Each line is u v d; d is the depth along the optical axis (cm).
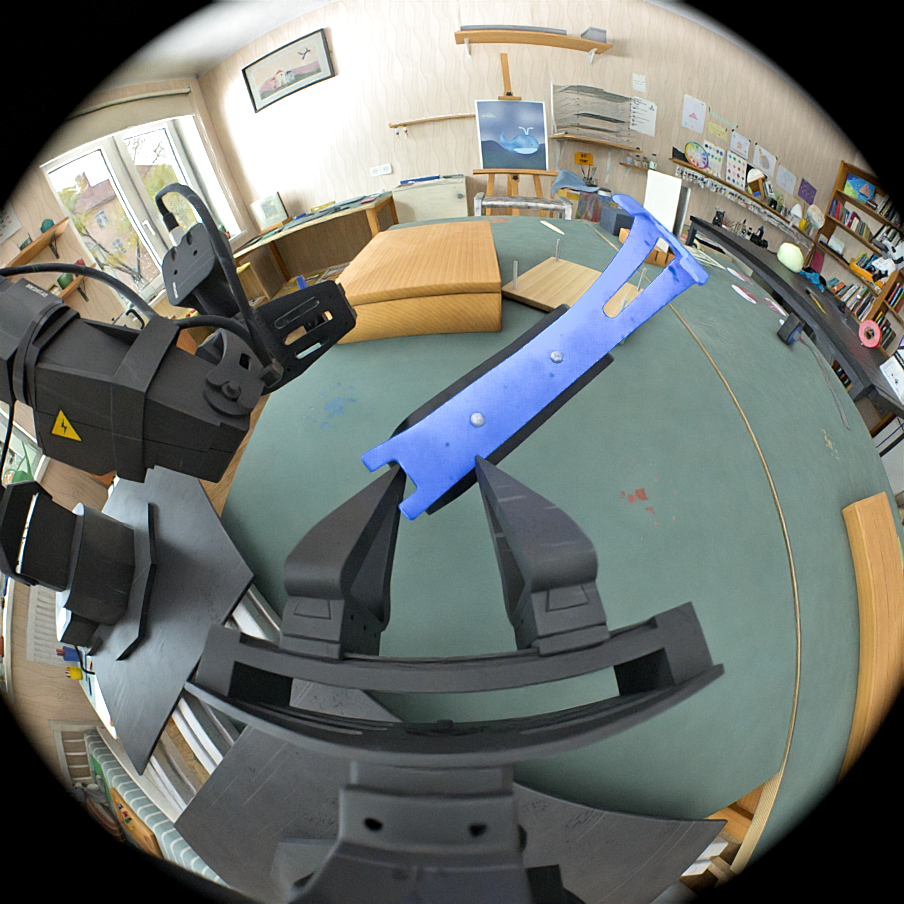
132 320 82.3
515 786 8.3
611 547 19.4
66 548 9.3
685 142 68.4
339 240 187.6
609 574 18.4
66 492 49.7
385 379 31.6
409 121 99.4
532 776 10.9
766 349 29.7
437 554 21.1
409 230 44.0
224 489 118.4
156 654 12.4
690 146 68.5
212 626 5.8
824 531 13.2
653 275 42.9
